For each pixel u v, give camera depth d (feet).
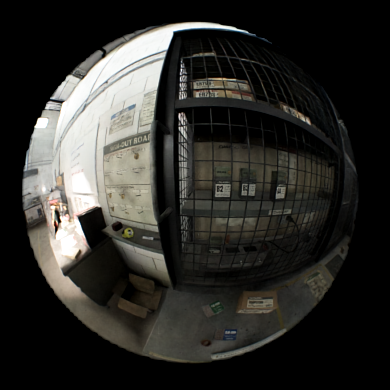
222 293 0.813
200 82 0.709
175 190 0.722
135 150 1.812
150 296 2.369
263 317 0.300
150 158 0.458
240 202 1.071
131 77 1.437
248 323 0.308
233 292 0.794
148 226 2.263
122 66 1.242
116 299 1.712
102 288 1.441
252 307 0.431
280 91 0.683
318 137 0.341
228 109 0.547
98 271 1.629
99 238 2.126
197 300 0.762
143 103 1.629
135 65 1.259
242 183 1.144
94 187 2.380
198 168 1.761
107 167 2.034
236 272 1.127
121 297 1.639
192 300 0.764
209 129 1.397
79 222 1.503
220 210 0.892
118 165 1.957
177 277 0.942
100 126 1.950
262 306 0.391
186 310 0.623
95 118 1.918
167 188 0.717
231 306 0.609
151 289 2.351
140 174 1.900
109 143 2.001
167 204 0.744
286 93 0.637
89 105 1.838
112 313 1.006
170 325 0.407
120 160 1.921
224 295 0.789
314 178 1.247
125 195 2.080
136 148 1.799
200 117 1.021
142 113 1.692
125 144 1.821
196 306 0.677
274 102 1.066
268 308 0.334
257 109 0.478
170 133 0.631
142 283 2.436
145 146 1.761
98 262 1.769
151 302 1.798
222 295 0.795
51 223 1.080
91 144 2.094
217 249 1.362
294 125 0.436
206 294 0.831
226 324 0.383
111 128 1.889
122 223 2.444
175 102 0.570
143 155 1.806
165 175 0.700
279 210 0.784
